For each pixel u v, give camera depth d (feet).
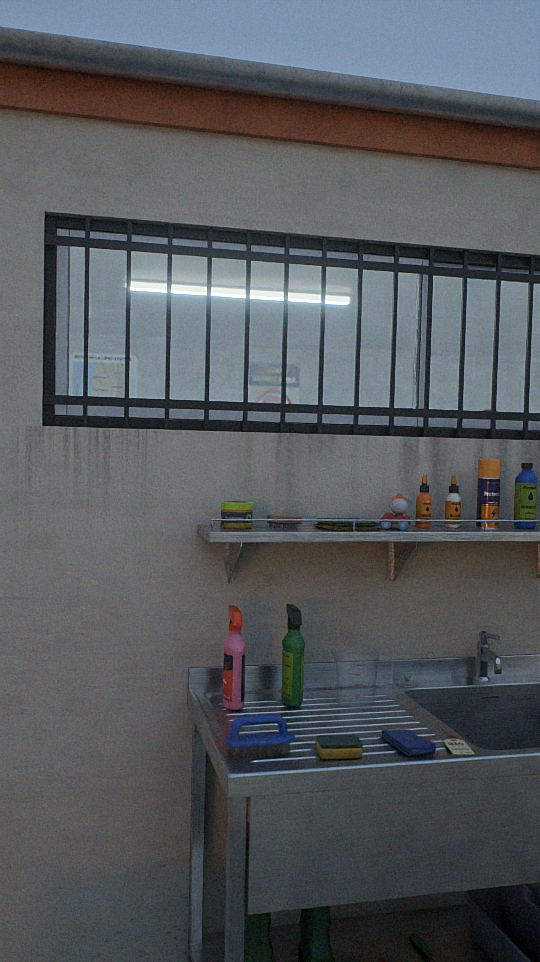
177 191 7.234
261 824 5.591
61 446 7.112
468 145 7.766
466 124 7.751
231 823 5.596
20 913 7.232
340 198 7.584
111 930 7.429
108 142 7.076
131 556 7.301
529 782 6.061
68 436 7.122
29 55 6.552
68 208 7.026
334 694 7.468
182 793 7.519
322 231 7.560
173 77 6.849
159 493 7.331
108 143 7.076
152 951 7.528
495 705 7.841
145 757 7.422
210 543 7.462
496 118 7.536
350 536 7.077
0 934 7.201
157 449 7.307
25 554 7.087
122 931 7.453
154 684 7.408
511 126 7.684
